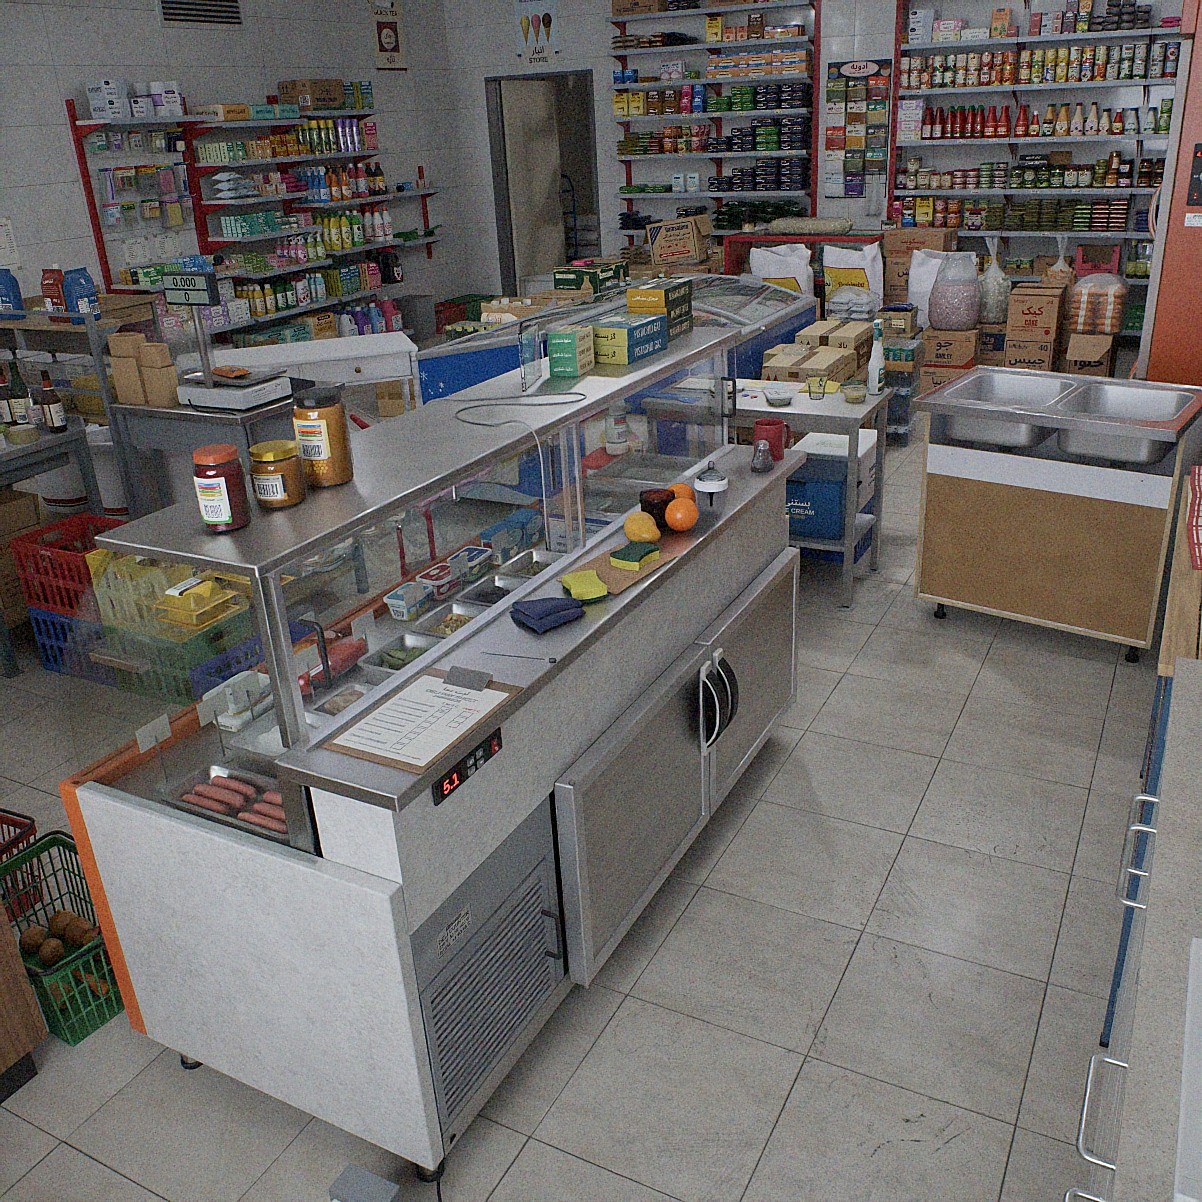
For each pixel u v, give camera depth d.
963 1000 2.302
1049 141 7.671
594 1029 2.280
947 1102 2.069
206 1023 2.040
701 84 8.964
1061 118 7.604
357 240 8.681
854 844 2.810
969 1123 2.022
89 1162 2.030
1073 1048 2.169
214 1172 2.000
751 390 4.199
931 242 7.114
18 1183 1.993
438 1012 1.807
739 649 2.744
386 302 9.145
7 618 3.938
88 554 3.609
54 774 3.304
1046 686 3.511
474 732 1.690
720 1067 2.173
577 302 6.347
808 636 3.927
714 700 2.521
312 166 8.467
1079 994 2.300
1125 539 3.435
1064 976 2.349
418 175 9.801
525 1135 2.048
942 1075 2.126
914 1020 2.259
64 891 2.781
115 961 2.116
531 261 10.859
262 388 3.844
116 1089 2.187
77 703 3.719
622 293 6.443
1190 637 1.903
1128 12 7.179
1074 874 2.657
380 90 9.194
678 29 8.881
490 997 1.952
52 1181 1.994
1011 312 6.565
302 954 1.797
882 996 2.325
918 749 3.207
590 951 2.199
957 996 2.314
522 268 10.705
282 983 1.860
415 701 1.774
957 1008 2.283
